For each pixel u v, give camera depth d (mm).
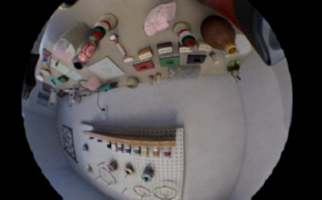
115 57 289
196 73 443
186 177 340
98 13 93
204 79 469
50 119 793
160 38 226
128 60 299
